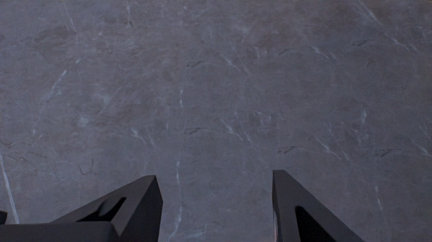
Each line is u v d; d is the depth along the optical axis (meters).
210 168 0.434
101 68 0.502
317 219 0.109
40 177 0.441
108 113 0.473
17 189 0.436
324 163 0.429
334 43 0.499
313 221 0.111
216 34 0.516
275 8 0.530
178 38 0.516
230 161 0.437
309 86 0.473
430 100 0.456
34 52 0.520
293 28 0.513
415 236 0.391
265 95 0.471
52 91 0.491
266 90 0.474
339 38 0.502
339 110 0.457
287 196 0.117
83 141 0.458
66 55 0.515
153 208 0.124
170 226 0.409
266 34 0.511
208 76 0.488
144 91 0.483
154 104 0.474
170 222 0.411
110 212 0.110
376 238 0.392
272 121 0.455
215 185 0.425
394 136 0.439
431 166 0.421
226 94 0.475
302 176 0.424
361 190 0.414
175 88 0.483
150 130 0.459
